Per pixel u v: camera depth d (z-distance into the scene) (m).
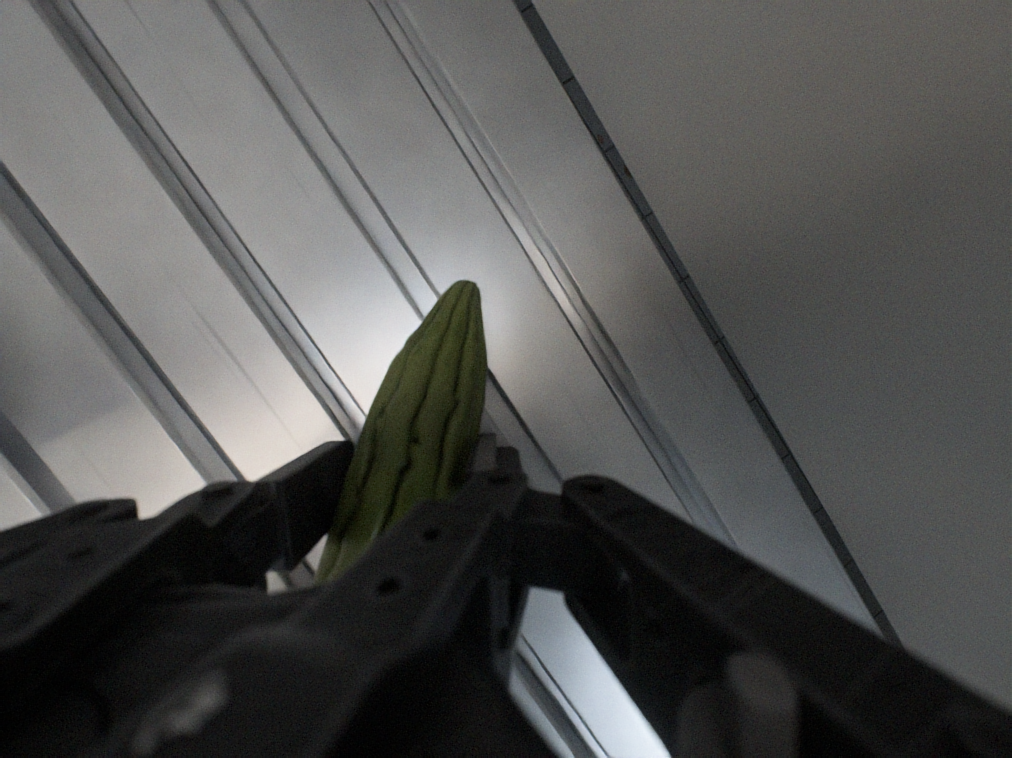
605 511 0.056
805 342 0.106
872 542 0.131
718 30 0.079
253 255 0.115
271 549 0.075
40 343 0.109
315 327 0.118
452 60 0.121
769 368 0.125
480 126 0.123
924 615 0.129
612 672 0.053
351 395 0.121
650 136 0.112
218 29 0.112
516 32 0.123
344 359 0.120
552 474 0.142
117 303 0.111
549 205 0.126
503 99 0.123
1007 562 0.091
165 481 0.114
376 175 0.119
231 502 0.064
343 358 0.120
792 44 0.069
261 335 0.116
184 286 0.113
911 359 0.083
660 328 0.133
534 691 0.134
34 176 0.107
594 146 0.128
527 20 0.873
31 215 0.115
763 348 0.122
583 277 0.129
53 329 0.109
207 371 0.115
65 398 0.110
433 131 0.121
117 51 0.108
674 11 0.084
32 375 0.109
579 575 0.063
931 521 0.104
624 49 0.102
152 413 0.113
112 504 0.065
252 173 0.114
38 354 0.109
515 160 0.124
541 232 0.127
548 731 0.133
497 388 0.128
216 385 0.115
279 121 0.115
